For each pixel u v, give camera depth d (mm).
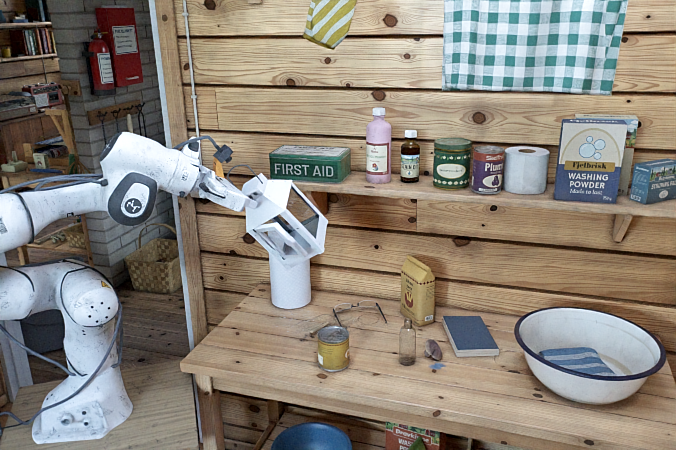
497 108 1597
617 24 1118
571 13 1141
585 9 1121
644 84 1474
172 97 1878
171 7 1780
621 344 1518
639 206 1419
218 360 1578
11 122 5025
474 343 1593
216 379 1598
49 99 5705
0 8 5362
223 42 1778
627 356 1498
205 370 1555
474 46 1191
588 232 1630
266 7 1703
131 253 3637
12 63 5526
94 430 1426
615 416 1339
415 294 1702
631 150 1461
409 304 1742
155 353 2960
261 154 1860
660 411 1354
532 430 1315
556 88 1193
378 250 1843
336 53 1683
